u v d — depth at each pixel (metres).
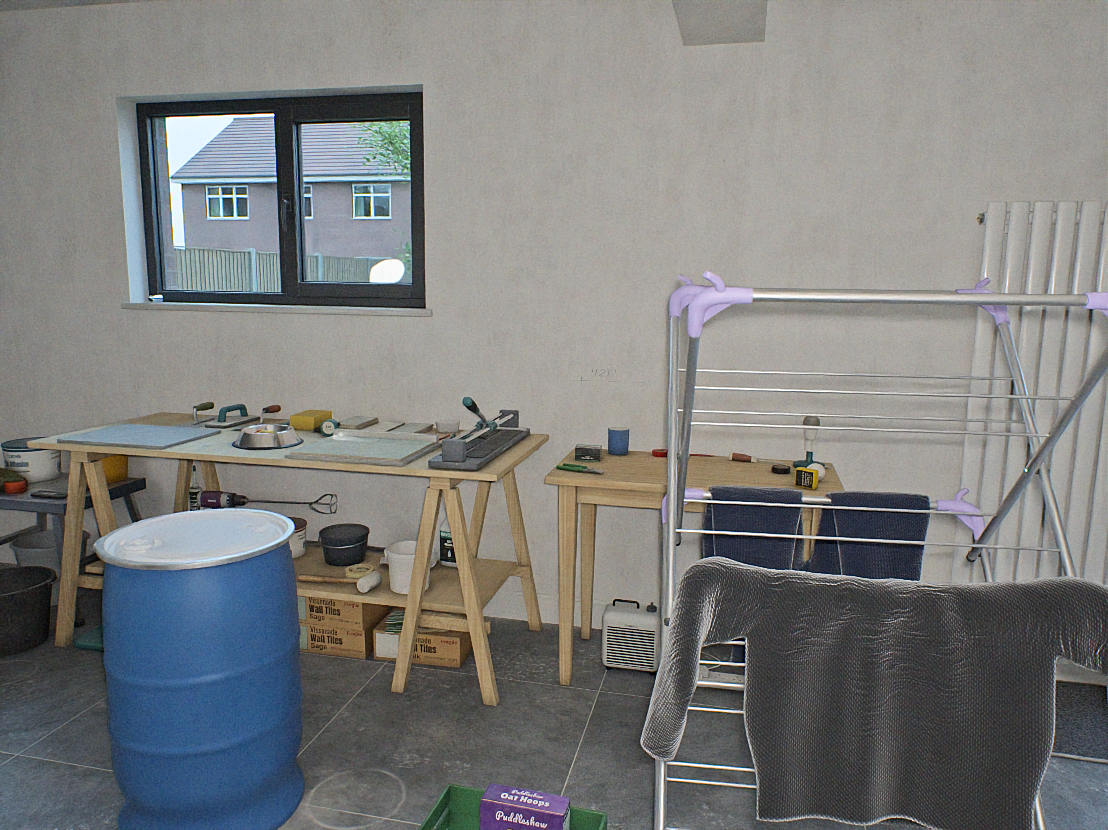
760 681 1.133
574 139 3.031
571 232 3.087
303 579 2.947
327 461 2.677
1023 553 2.805
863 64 2.769
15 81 3.545
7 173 3.628
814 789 1.157
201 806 1.944
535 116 3.051
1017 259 2.668
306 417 3.214
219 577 1.891
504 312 3.197
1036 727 1.073
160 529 2.106
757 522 1.621
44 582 3.051
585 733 2.533
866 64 2.767
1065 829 2.121
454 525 2.621
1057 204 2.628
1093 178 2.665
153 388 3.626
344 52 3.184
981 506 2.816
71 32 3.446
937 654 1.094
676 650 1.116
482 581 2.983
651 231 3.018
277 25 3.230
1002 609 1.078
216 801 1.954
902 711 1.119
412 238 3.335
